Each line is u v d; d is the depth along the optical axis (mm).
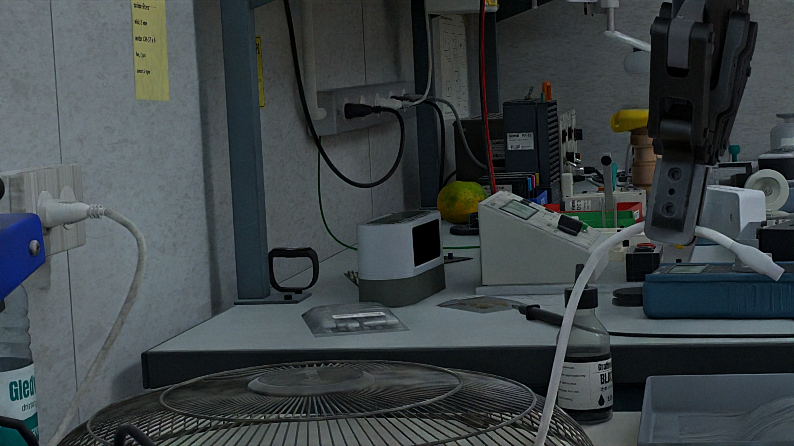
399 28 2982
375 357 1580
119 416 1261
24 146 1458
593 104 3709
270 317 1802
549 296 1853
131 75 1710
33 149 1476
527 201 2009
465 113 3612
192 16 1899
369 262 1826
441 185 2713
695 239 802
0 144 1412
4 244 851
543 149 2896
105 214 1399
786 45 3615
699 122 762
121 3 1689
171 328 1803
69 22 1561
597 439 1392
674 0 766
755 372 1512
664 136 773
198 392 1283
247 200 1907
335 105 2346
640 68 2669
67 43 1555
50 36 1518
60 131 1530
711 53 754
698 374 1522
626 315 1697
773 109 3634
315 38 2419
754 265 787
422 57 2926
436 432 1448
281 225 2222
